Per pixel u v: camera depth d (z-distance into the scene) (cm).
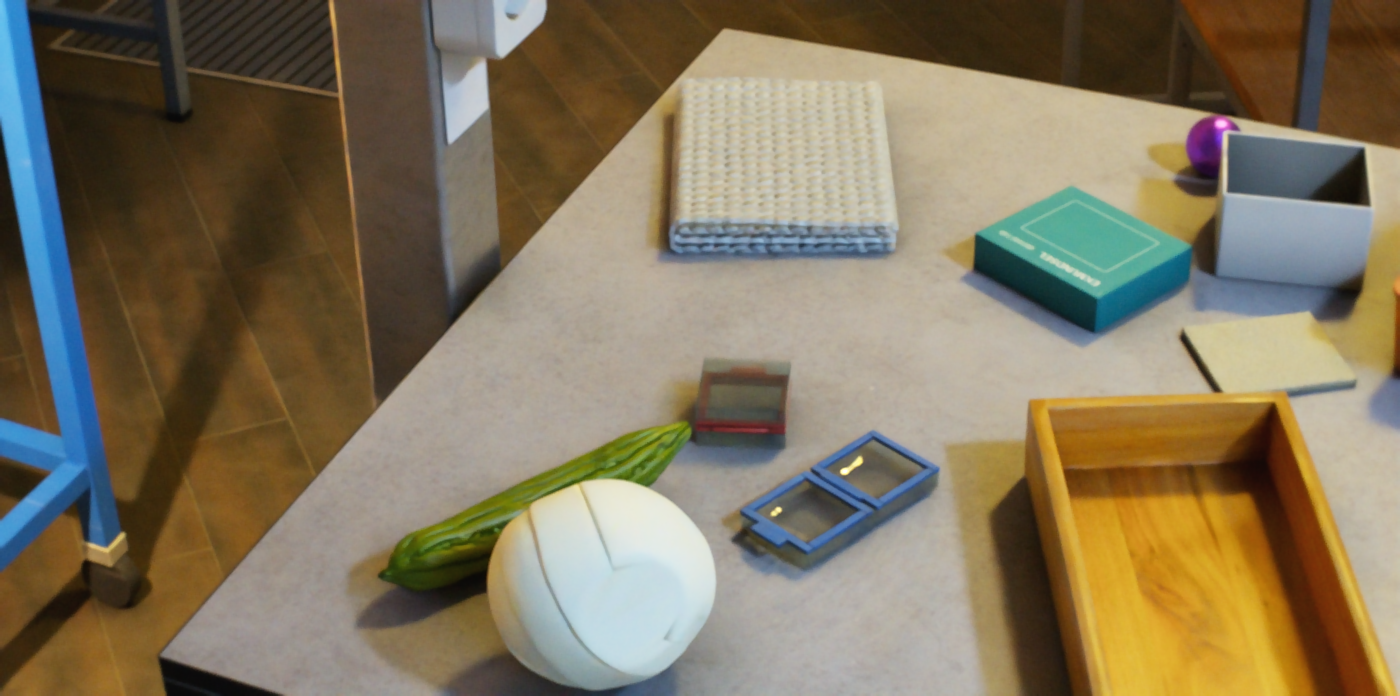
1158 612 119.6
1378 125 246.1
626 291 148.7
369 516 129.4
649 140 165.5
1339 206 144.4
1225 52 260.9
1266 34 264.9
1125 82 358.8
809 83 167.7
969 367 140.9
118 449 281.2
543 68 365.3
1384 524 127.0
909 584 123.7
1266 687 114.4
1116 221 150.0
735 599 123.0
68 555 263.6
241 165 341.1
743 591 123.5
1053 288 145.2
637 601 111.6
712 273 150.3
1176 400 128.4
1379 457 132.3
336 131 349.3
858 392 138.8
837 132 161.8
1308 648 116.8
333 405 288.5
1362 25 267.2
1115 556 123.6
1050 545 121.9
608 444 128.1
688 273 150.4
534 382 140.3
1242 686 114.5
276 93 360.5
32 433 248.6
